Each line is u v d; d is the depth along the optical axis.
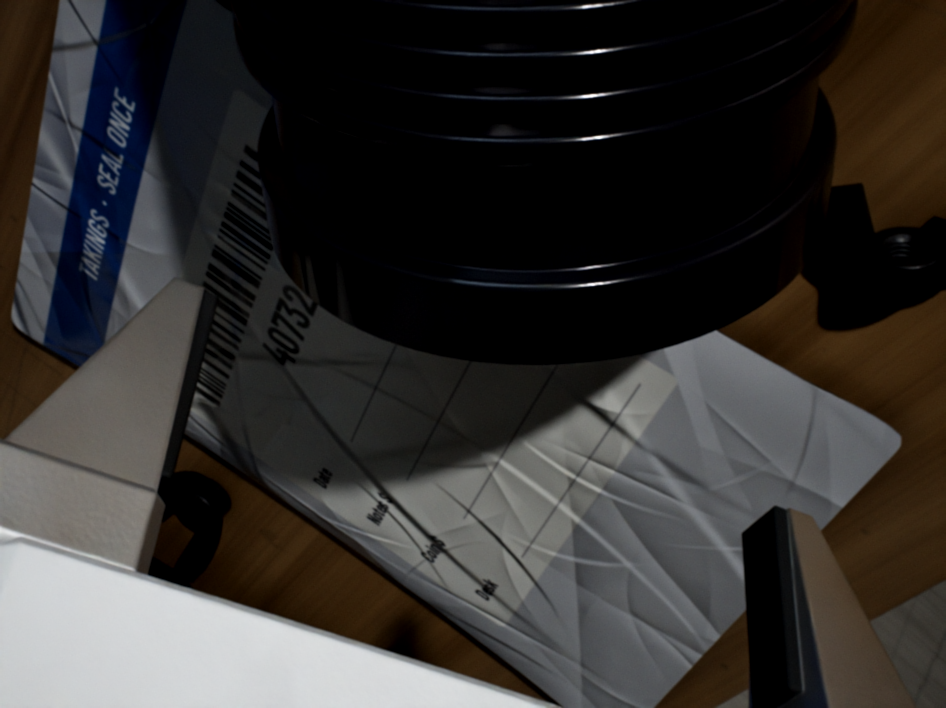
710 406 0.367
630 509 0.401
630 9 0.213
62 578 0.125
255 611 0.132
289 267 0.274
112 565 0.129
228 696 0.125
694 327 0.253
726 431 0.370
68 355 0.494
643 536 0.405
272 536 0.508
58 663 0.120
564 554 0.424
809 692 0.179
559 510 0.414
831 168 0.268
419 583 0.467
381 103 0.228
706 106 0.229
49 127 0.432
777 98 0.234
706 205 0.245
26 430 0.149
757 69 0.228
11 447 0.144
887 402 0.351
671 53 0.219
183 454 0.506
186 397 0.165
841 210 0.316
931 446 0.353
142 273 0.444
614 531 0.409
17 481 0.142
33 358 0.516
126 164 0.421
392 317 0.255
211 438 0.478
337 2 0.222
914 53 0.299
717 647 0.430
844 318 0.343
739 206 0.250
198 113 0.394
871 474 0.359
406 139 0.230
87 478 0.145
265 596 0.532
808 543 0.193
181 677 0.124
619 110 0.222
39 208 0.456
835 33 0.245
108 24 0.395
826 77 0.311
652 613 0.425
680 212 0.243
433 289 0.247
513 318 0.246
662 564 0.409
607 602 0.429
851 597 0.190
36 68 0.429
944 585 0.993
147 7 0.384
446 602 0.467
